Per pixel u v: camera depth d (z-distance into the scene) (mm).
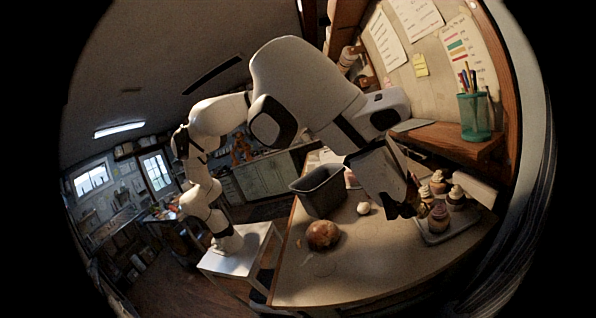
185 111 2640
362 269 272
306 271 317
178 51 926
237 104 340
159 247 1723
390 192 190
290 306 222
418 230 302
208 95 2538
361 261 296
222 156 3387
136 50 473
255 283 489
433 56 295
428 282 348
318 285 266
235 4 737
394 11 325
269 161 2631
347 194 595
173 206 1036
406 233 314
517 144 91
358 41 768
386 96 151
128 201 1588
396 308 316
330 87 156
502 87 99
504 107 112
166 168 2996
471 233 186
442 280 289
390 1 300
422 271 193
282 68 148
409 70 458
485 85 154
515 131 92
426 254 226
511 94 78
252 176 2740
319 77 149
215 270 512
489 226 155
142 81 891
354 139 168
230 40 1251
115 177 1371
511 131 105
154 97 1365
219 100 319
